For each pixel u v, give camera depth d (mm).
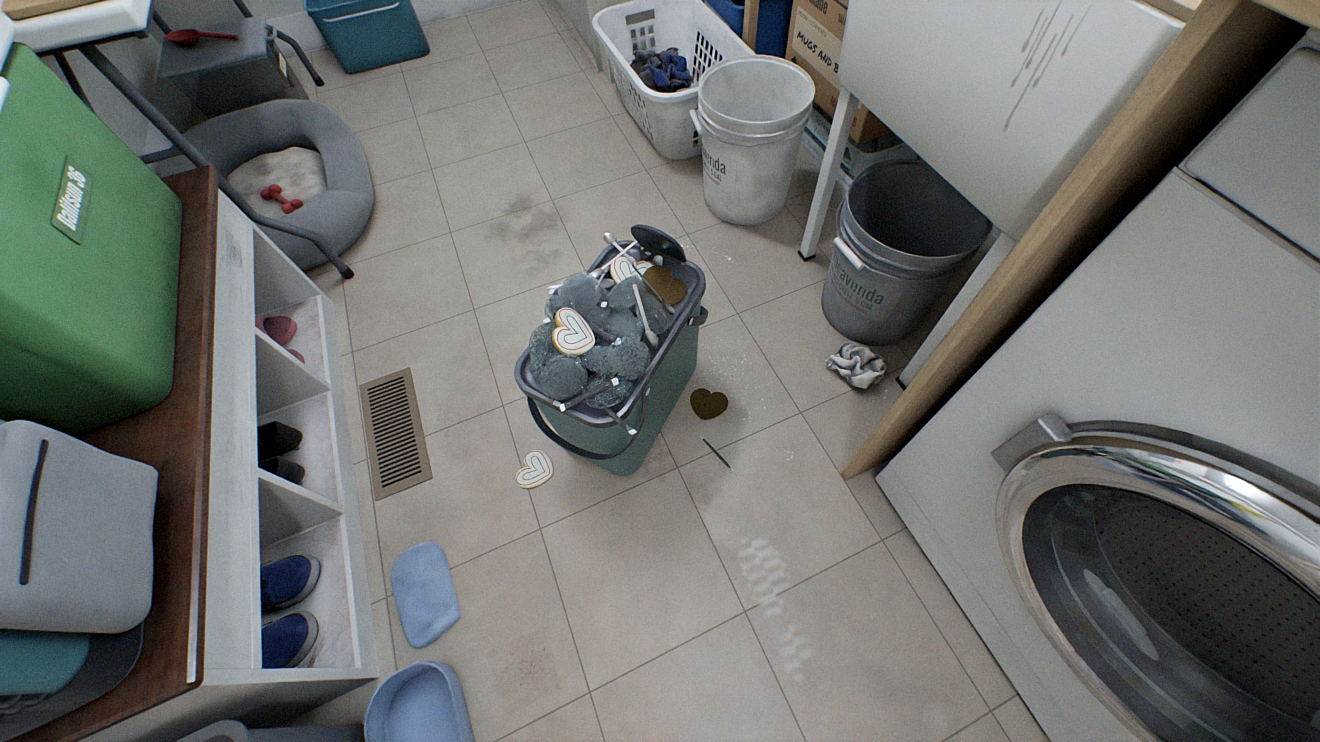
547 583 1061
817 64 1465
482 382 1311
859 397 1262
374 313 1435
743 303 1420
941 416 832
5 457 524
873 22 891
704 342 1357
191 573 651
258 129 1683
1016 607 837
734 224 1577
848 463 1176
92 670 556
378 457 1209
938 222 1237
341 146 1678
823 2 1348
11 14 824
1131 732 643
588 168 1729
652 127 1656
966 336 648
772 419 1238
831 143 1171
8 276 601
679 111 1545
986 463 774
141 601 587
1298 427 412
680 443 1212
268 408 1203
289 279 1325
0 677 486
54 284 657
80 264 709
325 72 2074
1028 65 671
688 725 931
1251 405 436
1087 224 514
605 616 1026
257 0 1977
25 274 623
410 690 967
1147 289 477
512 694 962
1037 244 504
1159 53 543
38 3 829
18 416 686
